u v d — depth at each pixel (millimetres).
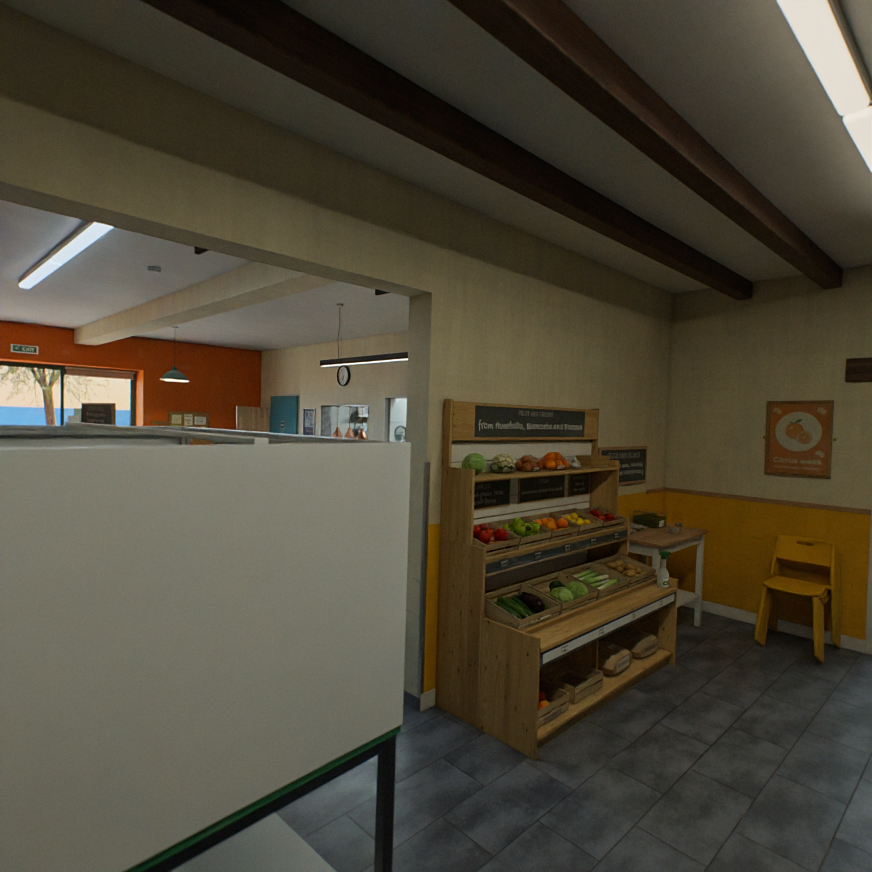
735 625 5030
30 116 1952
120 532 1146
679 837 2438
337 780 2728
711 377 5334
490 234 3636
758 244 4051
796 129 2505
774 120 2435
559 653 3058
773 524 4972
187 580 1249
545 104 2342
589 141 2635
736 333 5180
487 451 3681
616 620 3497
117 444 2627
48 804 1083
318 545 1497
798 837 2475
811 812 2637
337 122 2531
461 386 3508
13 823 1046
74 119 2039
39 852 1078
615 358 4850
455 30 1921
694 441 5444
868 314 4506
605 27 1891
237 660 1344
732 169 2840
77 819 1119
